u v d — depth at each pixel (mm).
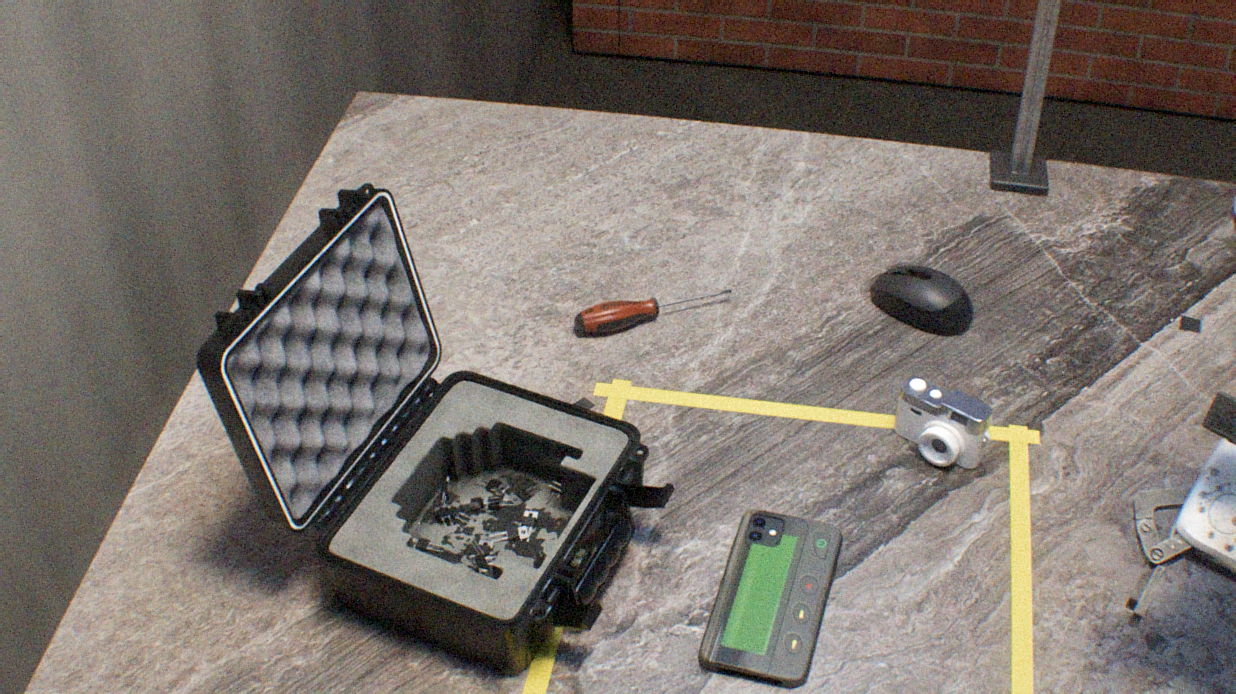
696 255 1389
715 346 1292
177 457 1186
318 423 1043
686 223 1426
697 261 1382
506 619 981
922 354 1284
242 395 959
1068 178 1490
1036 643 1043
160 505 1145
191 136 1509
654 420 1222
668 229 1419
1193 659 1027
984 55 3109
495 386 1155
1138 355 1282
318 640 1047
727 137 1540
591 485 1094
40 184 1204
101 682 1011
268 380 990
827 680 1023
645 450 1102
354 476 1074
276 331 988
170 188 1473
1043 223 1430
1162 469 1175
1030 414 1226
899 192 1467
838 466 1182
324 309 1039
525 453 1139
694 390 1249
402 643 1046
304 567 1099
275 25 1707
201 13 1493
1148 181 1488
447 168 1497
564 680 1023
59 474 1290
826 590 1071
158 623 1054
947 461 1165
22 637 1236
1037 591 1081
